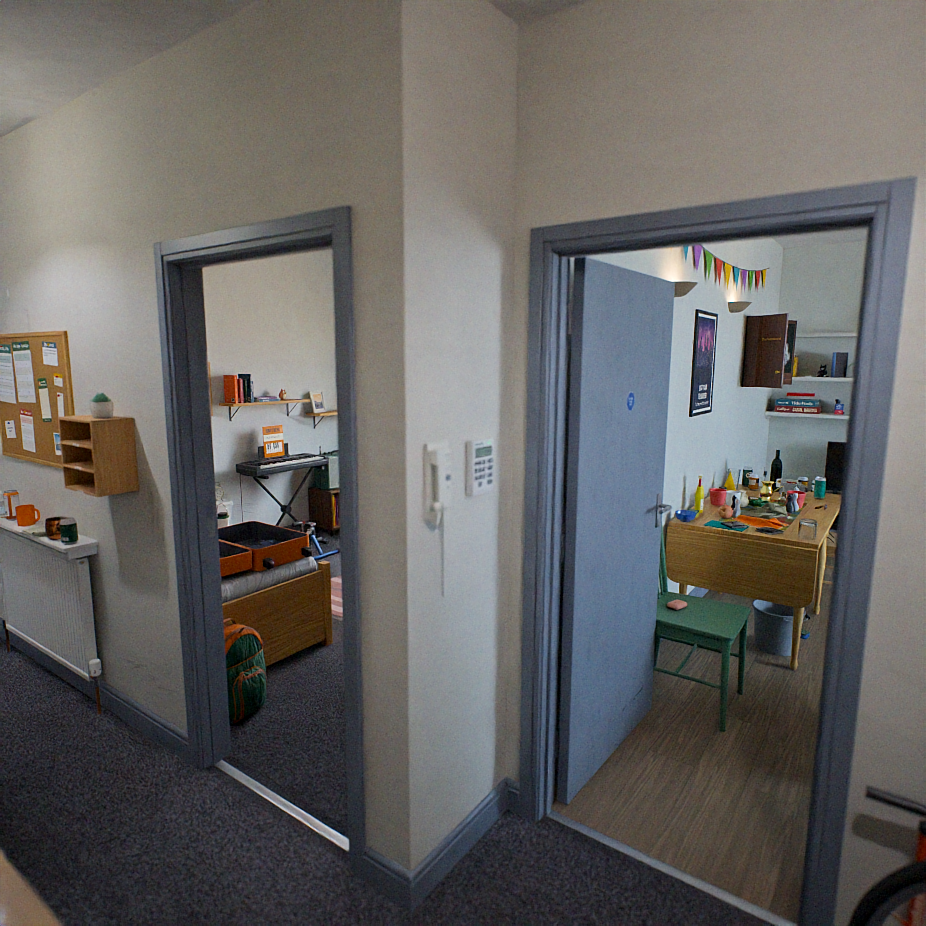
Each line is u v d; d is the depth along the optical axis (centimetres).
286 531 373.0
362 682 192.4
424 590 182.7
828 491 575.3
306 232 180.5
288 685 322.6
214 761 258.5
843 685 162.5
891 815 161.4
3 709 299.4
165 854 212.4
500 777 231.0
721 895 196.2
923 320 144.9
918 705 154.9
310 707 302.1
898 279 145.3
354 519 182.9
